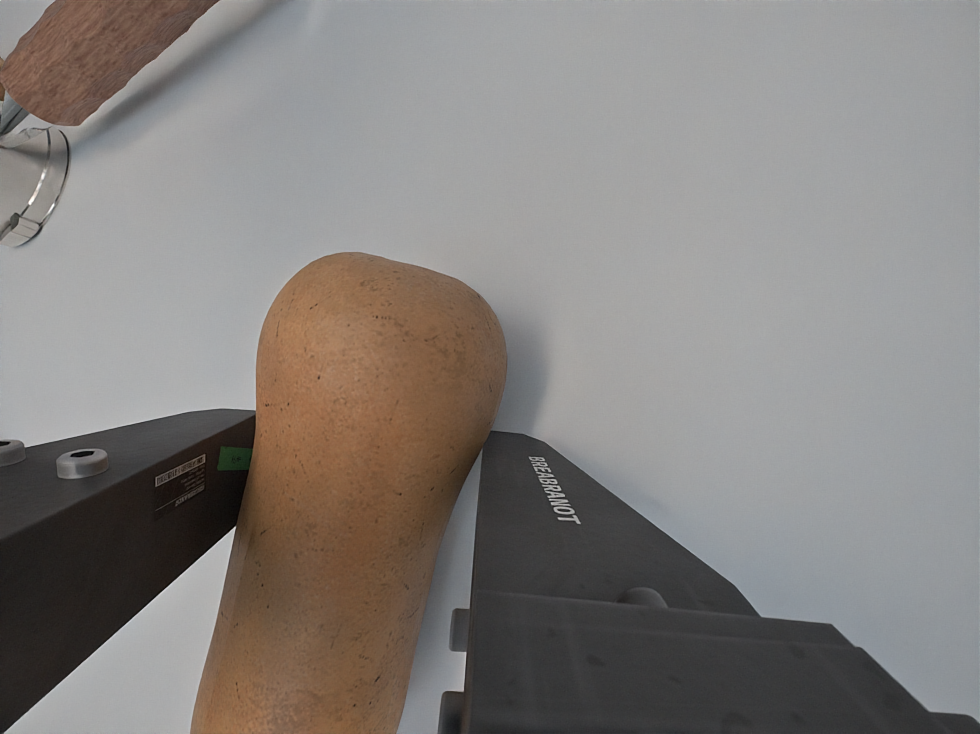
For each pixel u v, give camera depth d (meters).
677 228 0.118
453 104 0.153
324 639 0.084
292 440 0.084
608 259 0.123
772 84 0.116
